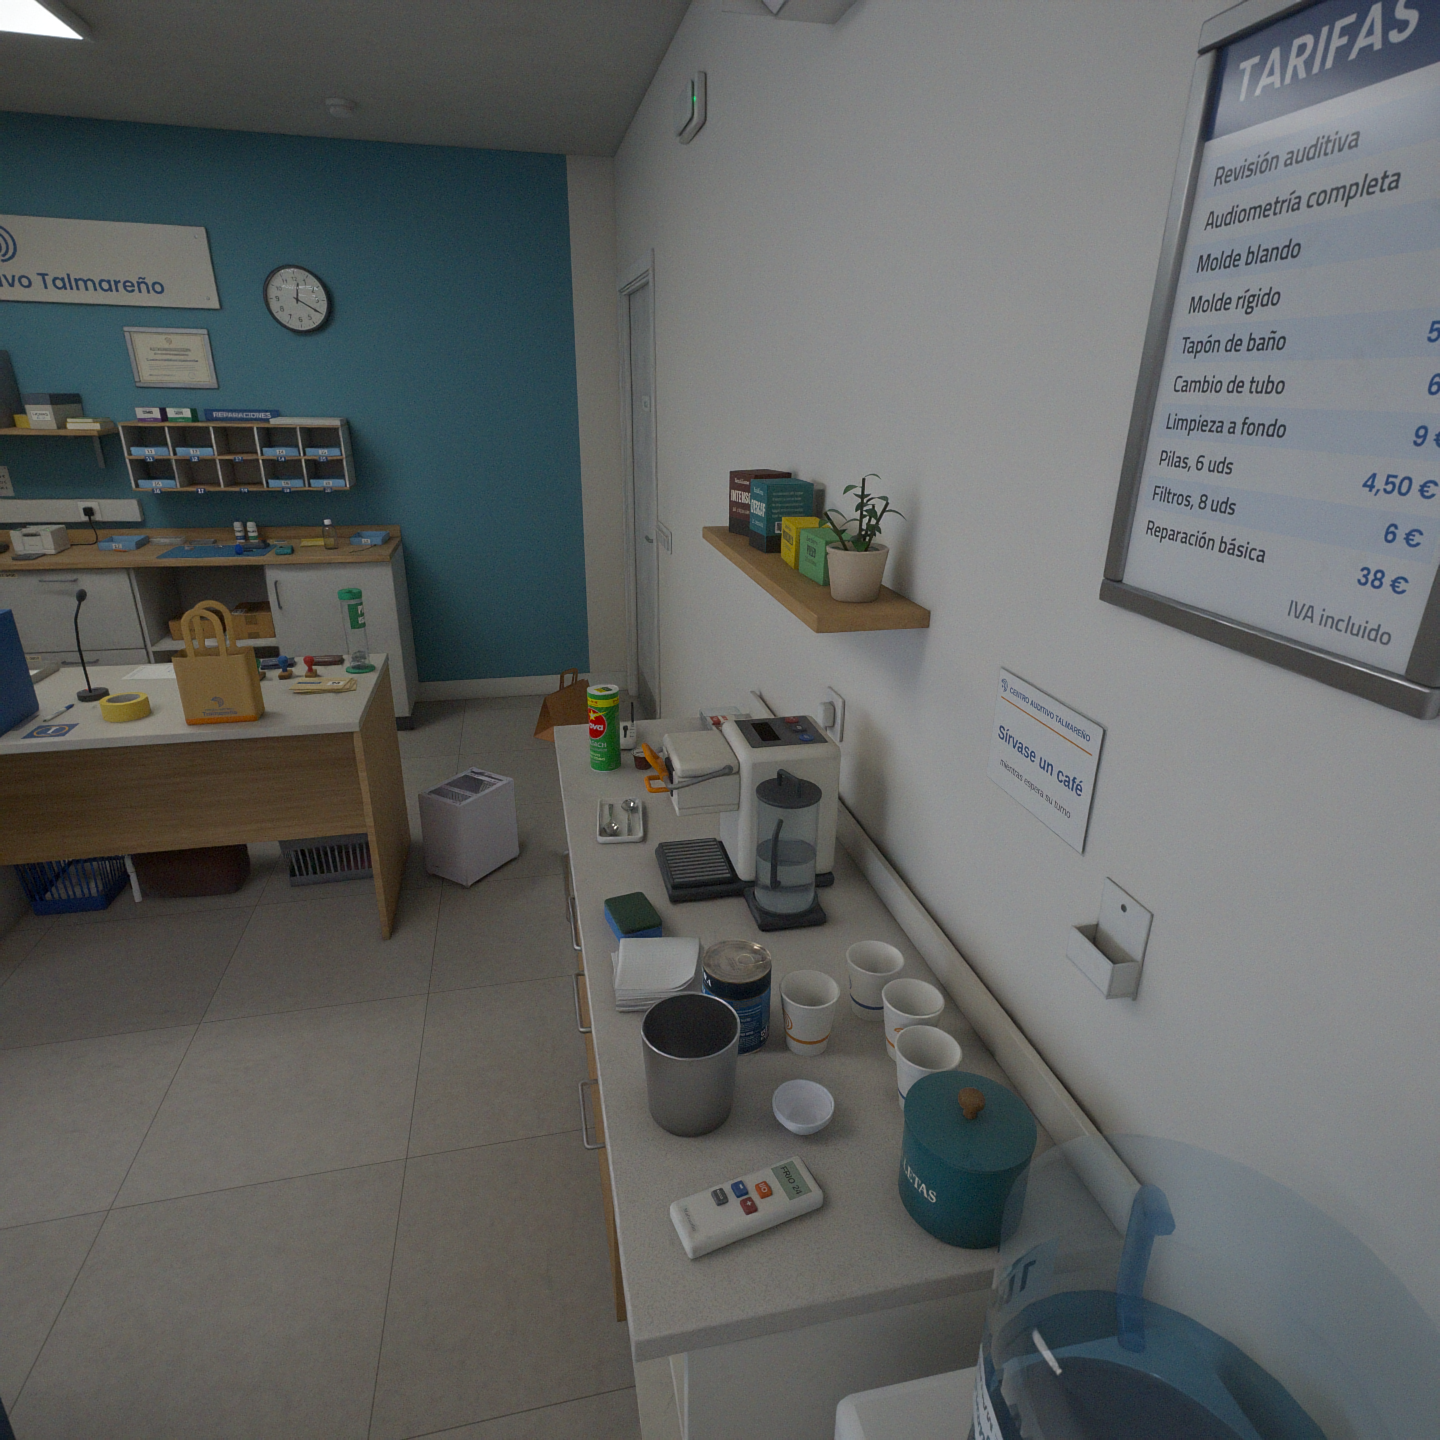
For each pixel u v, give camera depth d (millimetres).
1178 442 780
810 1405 888
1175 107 769
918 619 1276
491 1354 1680
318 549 4264
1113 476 872
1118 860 903
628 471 4624
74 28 2691
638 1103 1052
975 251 1097
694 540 2954
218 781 2914
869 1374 891
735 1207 900
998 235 1045
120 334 4088
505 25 2667
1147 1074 885
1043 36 942
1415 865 603
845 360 1535
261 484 4333
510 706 4894
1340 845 657
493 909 3043
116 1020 2523
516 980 2689
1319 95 634
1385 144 591
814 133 1613
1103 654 904
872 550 1299
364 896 3113
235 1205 1972
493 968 2743
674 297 3007
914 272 1260
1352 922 652
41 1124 2184
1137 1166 911
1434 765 586
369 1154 2096
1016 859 1094
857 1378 889
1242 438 713
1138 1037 894
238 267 4089
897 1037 1040
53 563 3892
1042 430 982
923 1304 871
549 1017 2537
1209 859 782
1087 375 901
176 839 2953
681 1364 1057
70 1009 2566
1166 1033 853
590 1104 2239
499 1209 1962
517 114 3568
